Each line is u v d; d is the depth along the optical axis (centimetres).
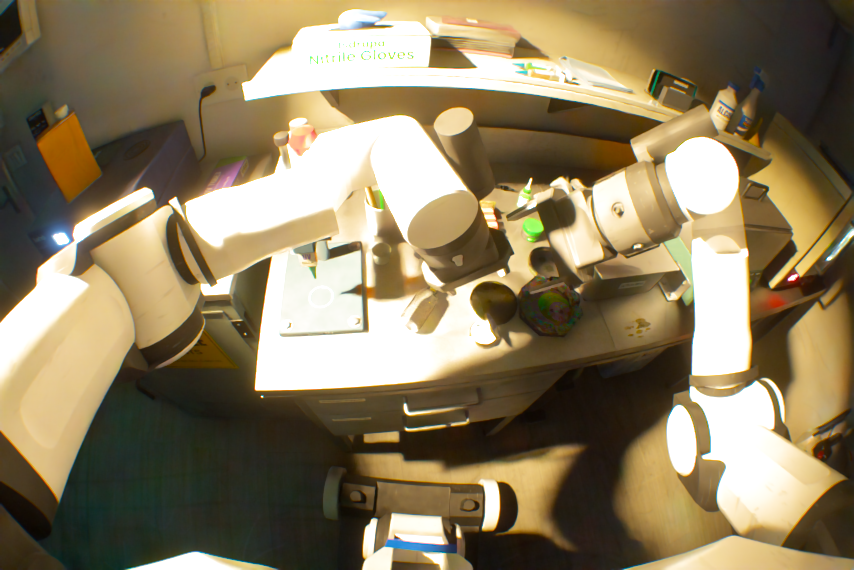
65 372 9.9
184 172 60.8
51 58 31.1
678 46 64.3
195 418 116.8
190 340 22.3
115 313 15.8
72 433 9.2
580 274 37.3
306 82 44.6
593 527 106.0
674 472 118.9
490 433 123.3
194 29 48.0
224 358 71.0
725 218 27.2
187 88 58.9
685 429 24.9
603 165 96.2
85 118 50.8
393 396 60.0
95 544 63.5
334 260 64.2
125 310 16.8
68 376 10.1
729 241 26.7
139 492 89.4
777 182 66.6
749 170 77.5
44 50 27.6
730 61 64.9
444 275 43.2
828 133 69.5
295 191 24.1
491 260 43.1
